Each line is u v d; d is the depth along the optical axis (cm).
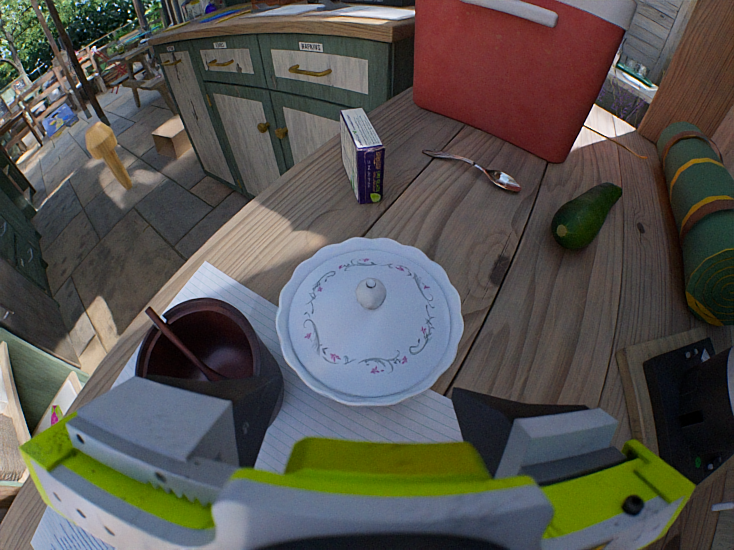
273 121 80.2
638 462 5.5
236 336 21.9
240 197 145.5
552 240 29.3
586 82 24.6
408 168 35.2
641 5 107.6
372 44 45.7
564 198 33.1
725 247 15.9
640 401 17.7
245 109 82.6
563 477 5.8
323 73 54.3
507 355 23.0
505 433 7.9
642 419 16.8
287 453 19.3
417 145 37.9
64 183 179.2
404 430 20.2
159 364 17.7
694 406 13.5
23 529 10.2
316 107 66.9
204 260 28.6
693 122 34.8
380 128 40.3
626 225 31.0
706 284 19.6
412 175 34.5
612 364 21.6
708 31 18.8
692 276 20.8
